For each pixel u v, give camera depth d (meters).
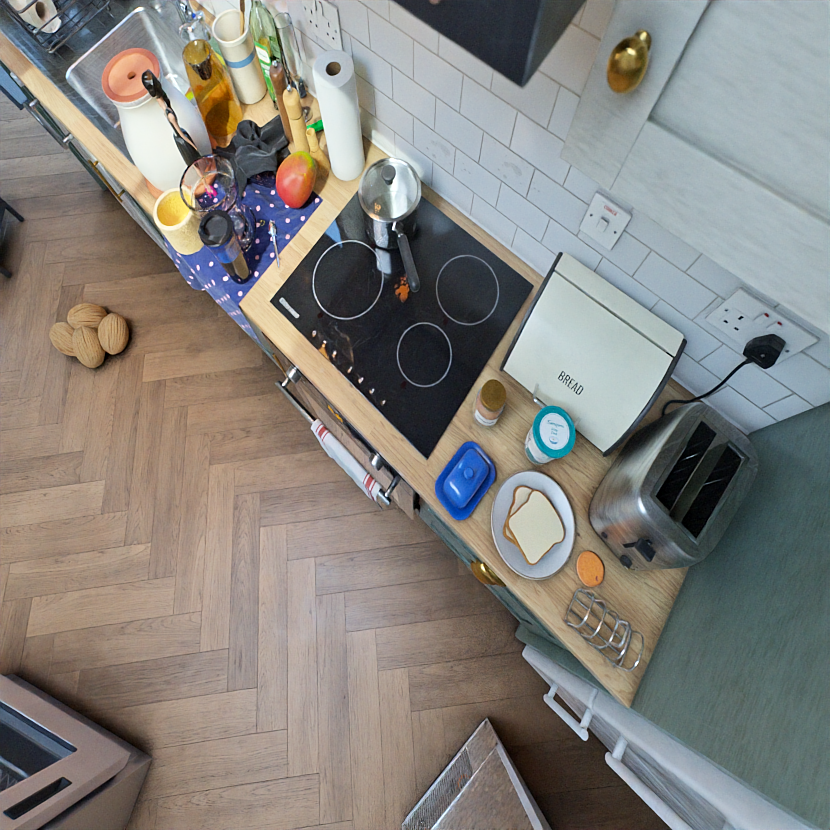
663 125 0.361
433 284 1.031
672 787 0.800
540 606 0.820
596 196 0.777
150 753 1.575
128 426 1.953
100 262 2.226
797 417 0.783
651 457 0.712
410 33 0.852
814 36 0.272
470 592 1.682
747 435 0.896
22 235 2.295
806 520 0.635
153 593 1.736
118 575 1.763
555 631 0.806
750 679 0.575
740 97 0.317
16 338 2.114
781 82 0.297
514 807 1.014
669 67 0.328
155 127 1.002
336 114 0.978
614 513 0.751
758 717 0.536
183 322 2.099
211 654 1.660
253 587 1.725
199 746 1.573
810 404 0.757
